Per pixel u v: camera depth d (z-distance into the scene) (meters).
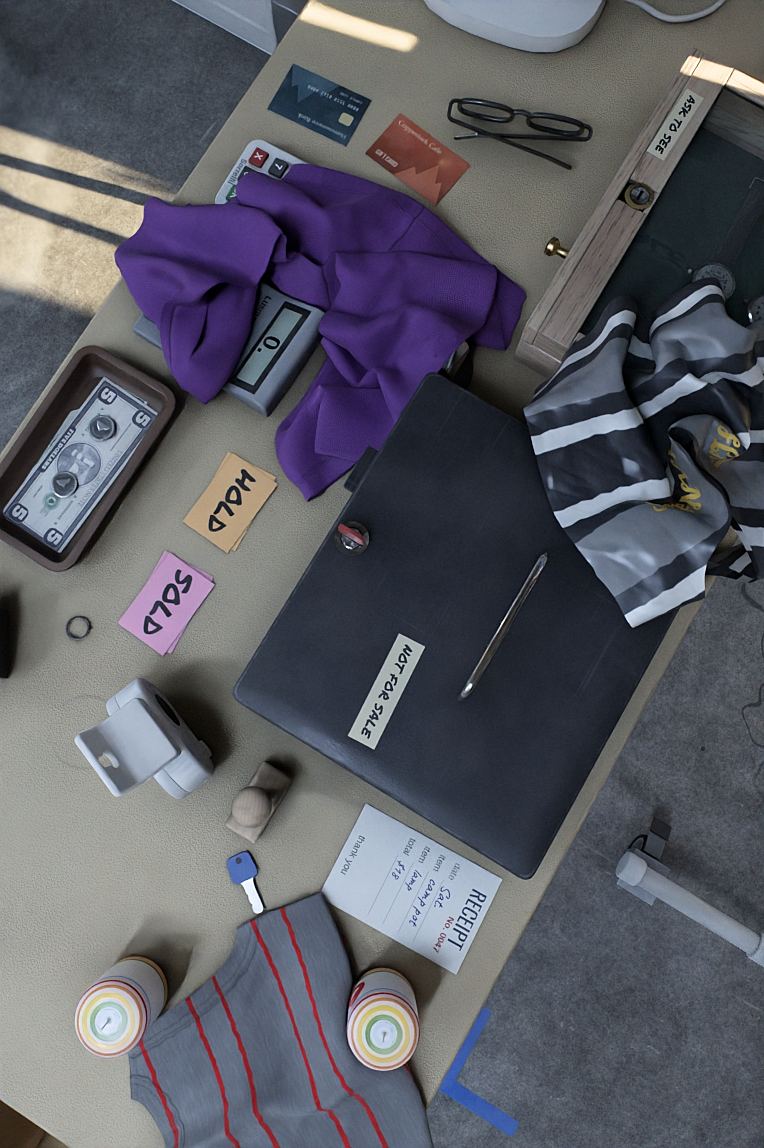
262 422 0.846
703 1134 1.432
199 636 0.815
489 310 0.837
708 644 1.552
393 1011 0.689
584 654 0.704
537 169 0.885
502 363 0.854
